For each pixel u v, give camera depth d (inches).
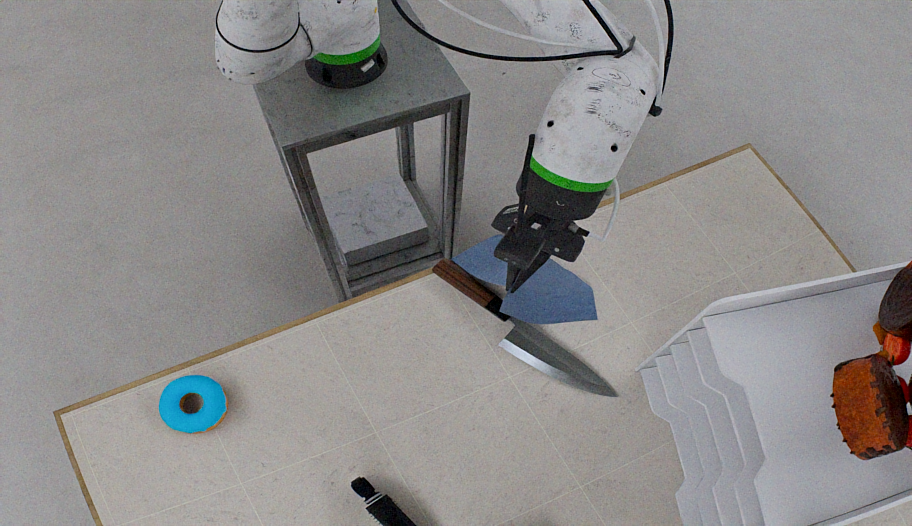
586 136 28.11
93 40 102.96
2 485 68.13
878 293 28.60
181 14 105.40
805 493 24.21
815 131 94.89
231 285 81.76
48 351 76.86
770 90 98.59
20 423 72.14
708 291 40.32
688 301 40.00
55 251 83.67
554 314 39.49
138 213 86.58
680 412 35.77
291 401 36.87
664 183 44.08
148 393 36.82
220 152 91.34
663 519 33.68
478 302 39.23
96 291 81.00
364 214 75.52
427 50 52.09
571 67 31.80
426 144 92.09
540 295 39.92
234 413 36.43
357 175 89.58
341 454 35.48
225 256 83.65
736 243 41.96
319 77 49.67
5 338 77.45
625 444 35.81
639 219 42.72
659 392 36.35
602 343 38.71
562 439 35.98
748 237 42.18
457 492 34.55
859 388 22.71
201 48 101.25
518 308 38.35
